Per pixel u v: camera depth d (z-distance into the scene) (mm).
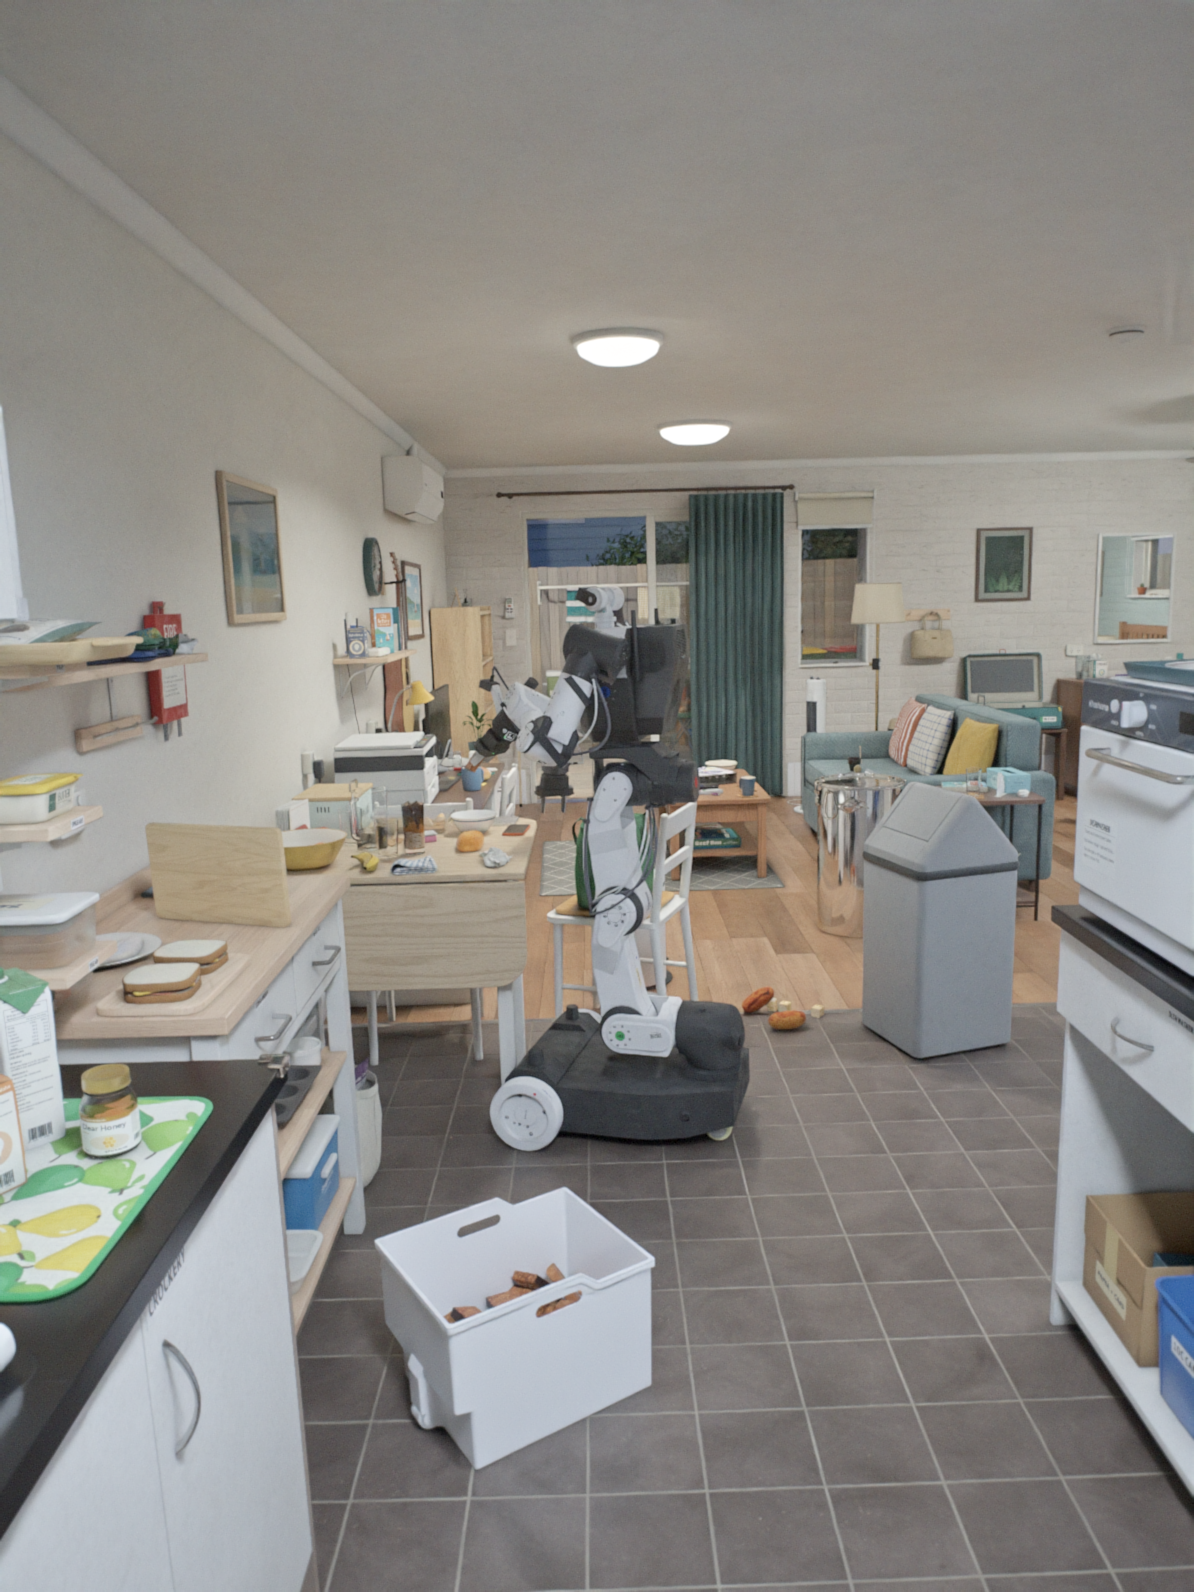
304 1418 2088
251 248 2857
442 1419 2042
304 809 3504
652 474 7896
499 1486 1914
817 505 7924
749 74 1972
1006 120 2195
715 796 5941
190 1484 1163
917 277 3307
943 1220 2686
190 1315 1181
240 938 2118
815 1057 3652
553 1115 3041
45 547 2109
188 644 2389
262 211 2590
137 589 2536
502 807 4464
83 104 2004
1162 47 1902
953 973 3567
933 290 3457
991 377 4935
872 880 3744
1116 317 3864
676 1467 1945
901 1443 1984
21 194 2046
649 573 8056
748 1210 2757
